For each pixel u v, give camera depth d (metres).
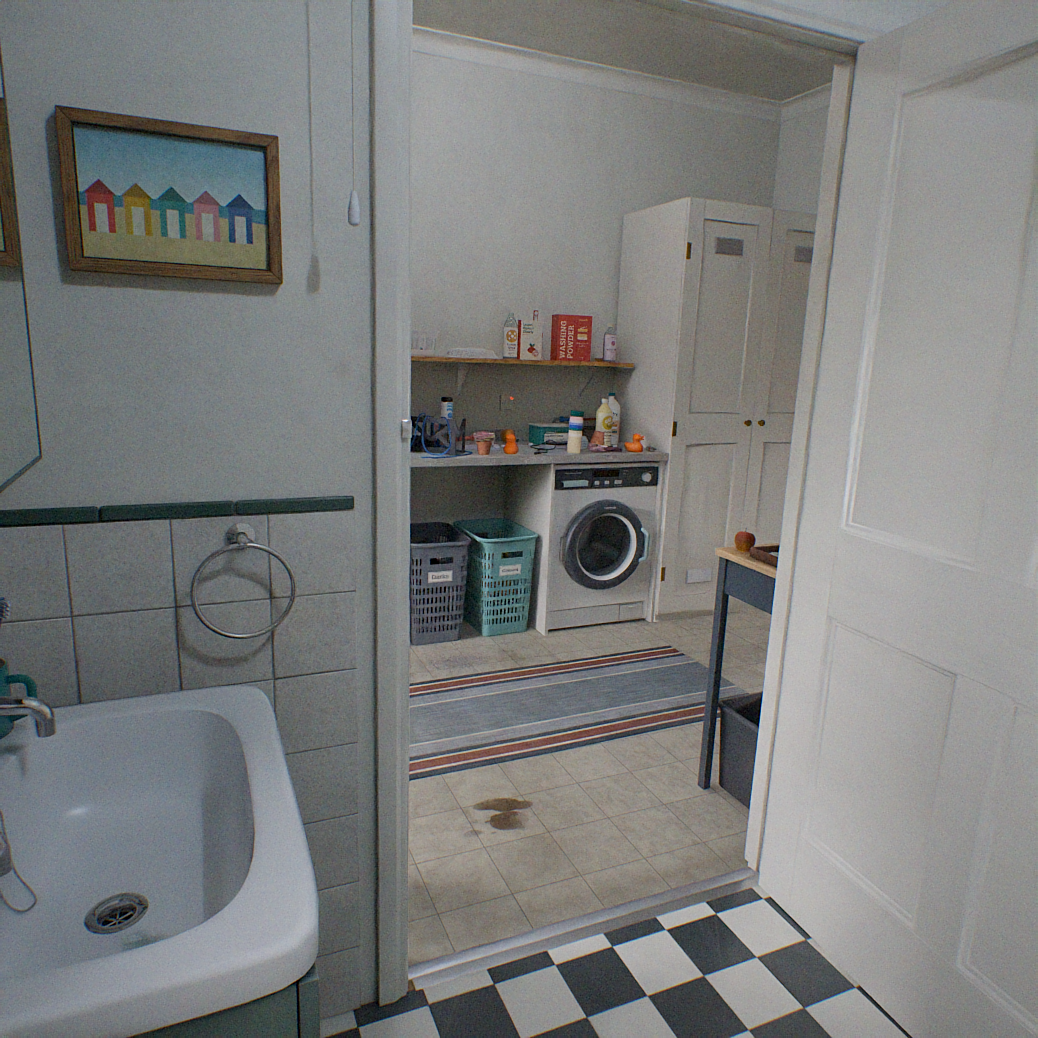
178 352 1.200
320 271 1.258
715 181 4.251
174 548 1.252
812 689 1.783
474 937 1.798
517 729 2.791
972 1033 1.432
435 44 3.504
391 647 1.434
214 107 1.149
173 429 1.221
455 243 3.750
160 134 1.112
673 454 3.782
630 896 1.953
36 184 1.083
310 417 1.302
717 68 3.771
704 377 3.767
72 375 1.150
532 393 4.084
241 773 0.986
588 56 3.677
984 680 1.375
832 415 1.685
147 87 1.111
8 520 1.147
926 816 1.521
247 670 1.344
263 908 0.701
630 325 4.041
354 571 1.383
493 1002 1.616
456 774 2.487
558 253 3.974
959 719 1.426
